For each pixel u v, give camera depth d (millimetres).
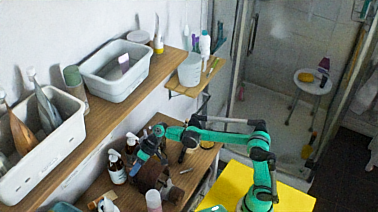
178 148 1330
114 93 840
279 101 2720
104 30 939
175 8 1301
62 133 667
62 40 792
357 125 2553
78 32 837
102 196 1120
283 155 2256
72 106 740
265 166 863
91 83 850
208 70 1566
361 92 2217
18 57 674
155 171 1041
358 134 2571
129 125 1302
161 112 1552
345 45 2187
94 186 1161
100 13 892
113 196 1128
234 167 1261
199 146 1343
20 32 654
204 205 1123
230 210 1111
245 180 1214
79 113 686
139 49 952
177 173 1231
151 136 906
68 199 1059
